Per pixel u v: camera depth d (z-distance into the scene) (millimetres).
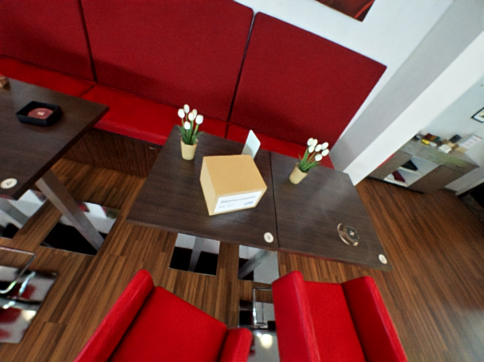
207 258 1653
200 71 1573
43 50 1516
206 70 1566
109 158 1833
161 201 746
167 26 1381
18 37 1459
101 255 1451
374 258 861
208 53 1485
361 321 816
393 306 1857
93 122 932
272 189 966
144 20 1363
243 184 725
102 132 1592
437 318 1903
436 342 1732
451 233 2976
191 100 1740
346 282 941
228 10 1309
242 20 1342
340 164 2047
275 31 1374
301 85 1606
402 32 1378
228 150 1068
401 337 1676
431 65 1295
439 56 1252
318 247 814
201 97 1717
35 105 860
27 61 1577
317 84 1594
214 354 638
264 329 1320
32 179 666
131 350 589
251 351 1317
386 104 1613
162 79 1628
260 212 849
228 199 712
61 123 855
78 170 1855
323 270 1904
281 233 807
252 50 1460
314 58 1471
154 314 663
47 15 1362
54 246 1391
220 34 1401
